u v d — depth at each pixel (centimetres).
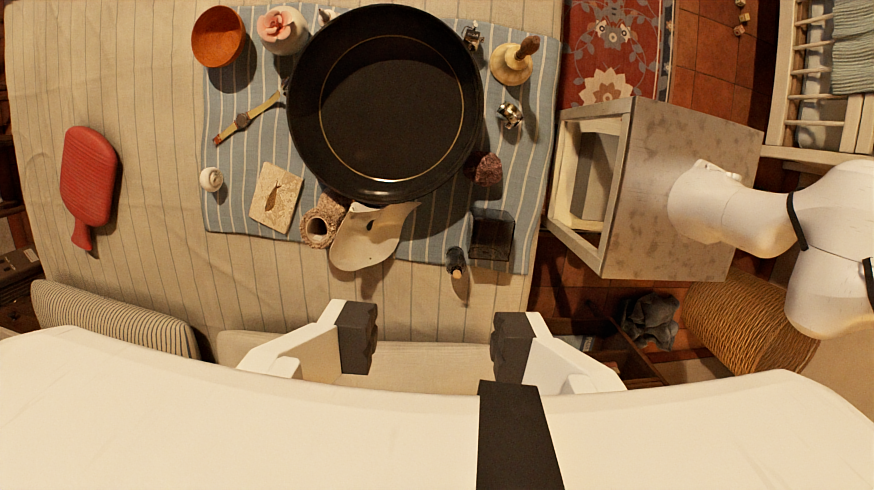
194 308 68.7
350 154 57.8
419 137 57.3
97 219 56.5
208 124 55.2
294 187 59.1
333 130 56.3
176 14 48.1
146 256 64.1
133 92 52.2
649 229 61.5
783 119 75.2
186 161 57.8
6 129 97.6
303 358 7.3
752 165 57.7
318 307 69.1
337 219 53.9
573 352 7.9
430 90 54.7
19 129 50.8
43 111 50.4
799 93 71.2
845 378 81.6
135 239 62.6
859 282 23.2
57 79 48.7
